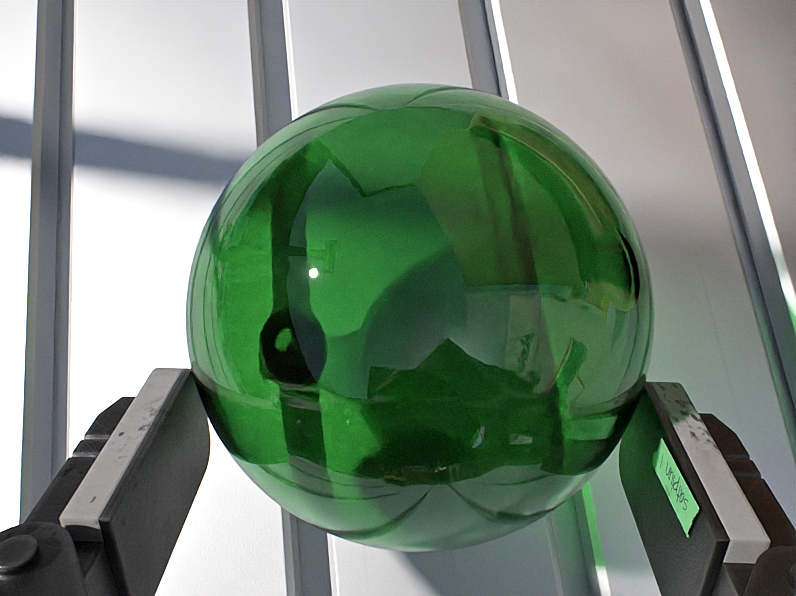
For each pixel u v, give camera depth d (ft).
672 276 0.544
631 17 0.612
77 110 0.588
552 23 0.611
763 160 0.572
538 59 0.601
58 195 0.609
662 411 0.352
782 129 0.580
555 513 0.532
